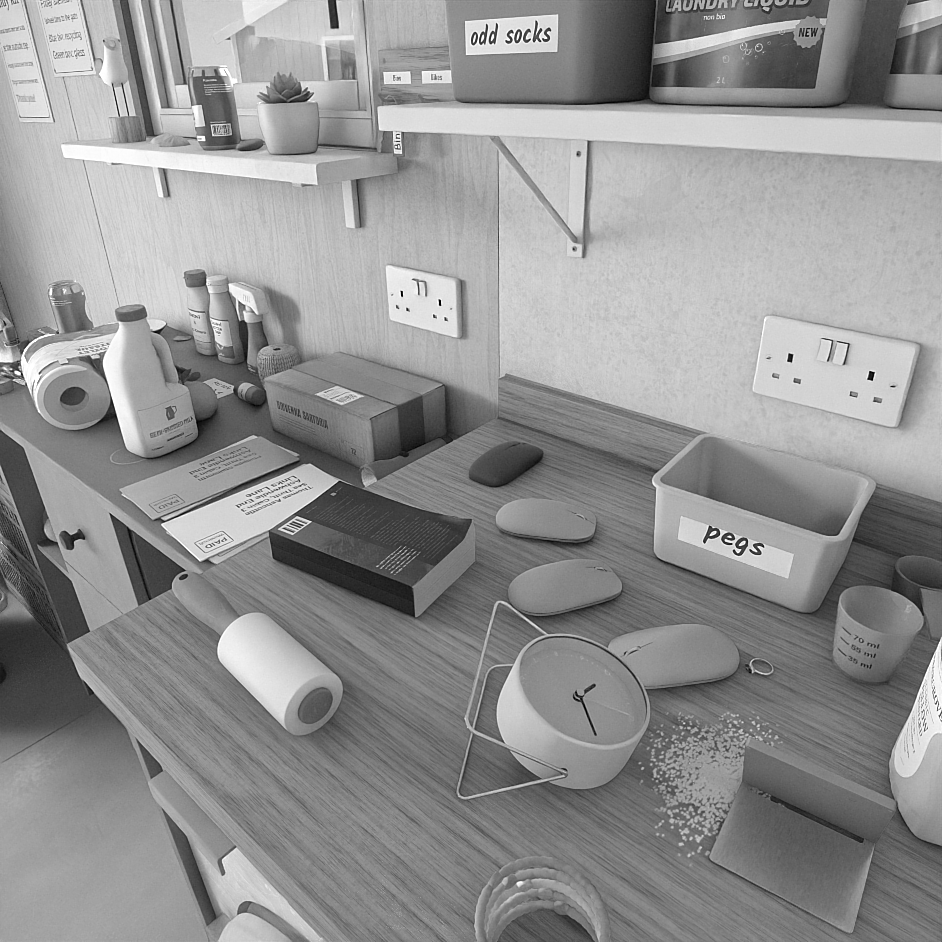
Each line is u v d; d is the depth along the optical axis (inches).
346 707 22.31
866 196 25.18
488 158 35.18
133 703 22.55
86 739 65.59
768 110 20.55
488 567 28.46
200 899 33.68
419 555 26.74
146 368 39.87
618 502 32.50
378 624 25.65
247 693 22.87
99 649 24.71
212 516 36.12
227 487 38.63
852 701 22.06
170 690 23.02
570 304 35.27
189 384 45.58
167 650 24.63
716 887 17.11
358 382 42.33
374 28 36.70
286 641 22.16
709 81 22.72
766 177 27.14
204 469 40.44
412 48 35.00
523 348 38.31
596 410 35.79
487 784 19.80
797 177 26.43
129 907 51.98
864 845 17.73
